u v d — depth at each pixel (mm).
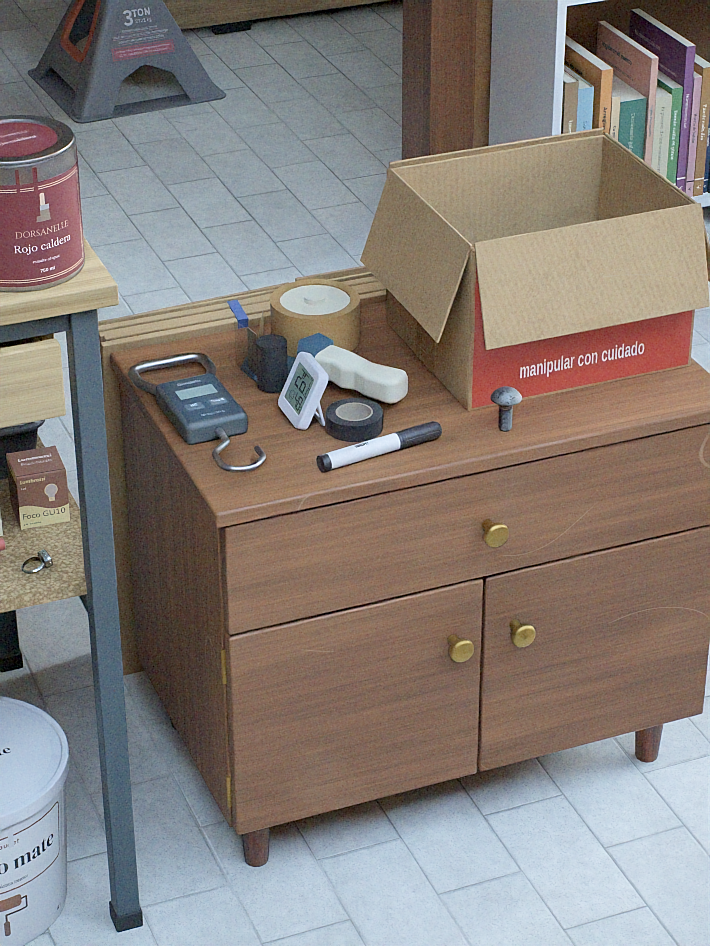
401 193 2322
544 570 2305
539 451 2221
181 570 2314
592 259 2228
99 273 1963
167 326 2416
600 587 2346
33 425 2246
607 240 2230
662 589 2381
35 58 4535
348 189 3962
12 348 1947
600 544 2317
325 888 2381
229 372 2351
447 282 2220
